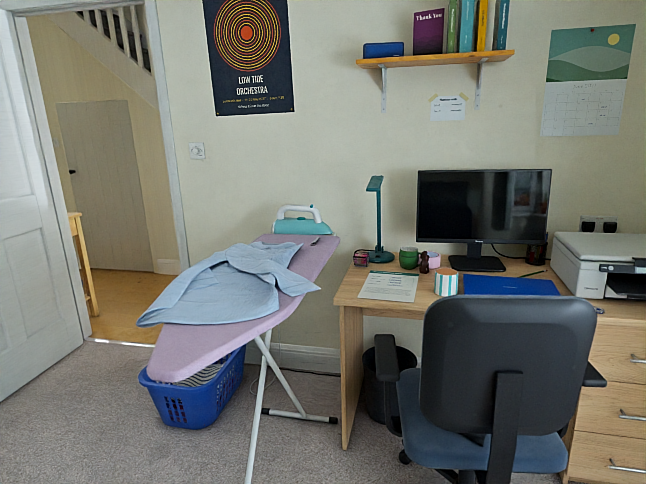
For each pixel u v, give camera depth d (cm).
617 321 136.9
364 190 206.5
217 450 185.3
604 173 180.5
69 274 270.1
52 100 377.7
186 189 228.9
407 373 157.7
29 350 238.5
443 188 180.2
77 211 406.7
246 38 198.3
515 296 99.5
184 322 112.0
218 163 220.1
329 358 236.7
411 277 176.2
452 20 159.7
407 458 172.6
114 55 353.2
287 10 190.8
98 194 395.5
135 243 401.8
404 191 202.2
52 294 254.0
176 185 227.9
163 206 382.8
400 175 200.5
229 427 199.0
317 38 191.4
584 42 168.7
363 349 232.1
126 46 349.0
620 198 181.8
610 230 183.3
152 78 351.3
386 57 167.1
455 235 183.8
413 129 193.2
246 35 197.9
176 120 218.7
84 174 392.7
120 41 406.8
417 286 167.2
